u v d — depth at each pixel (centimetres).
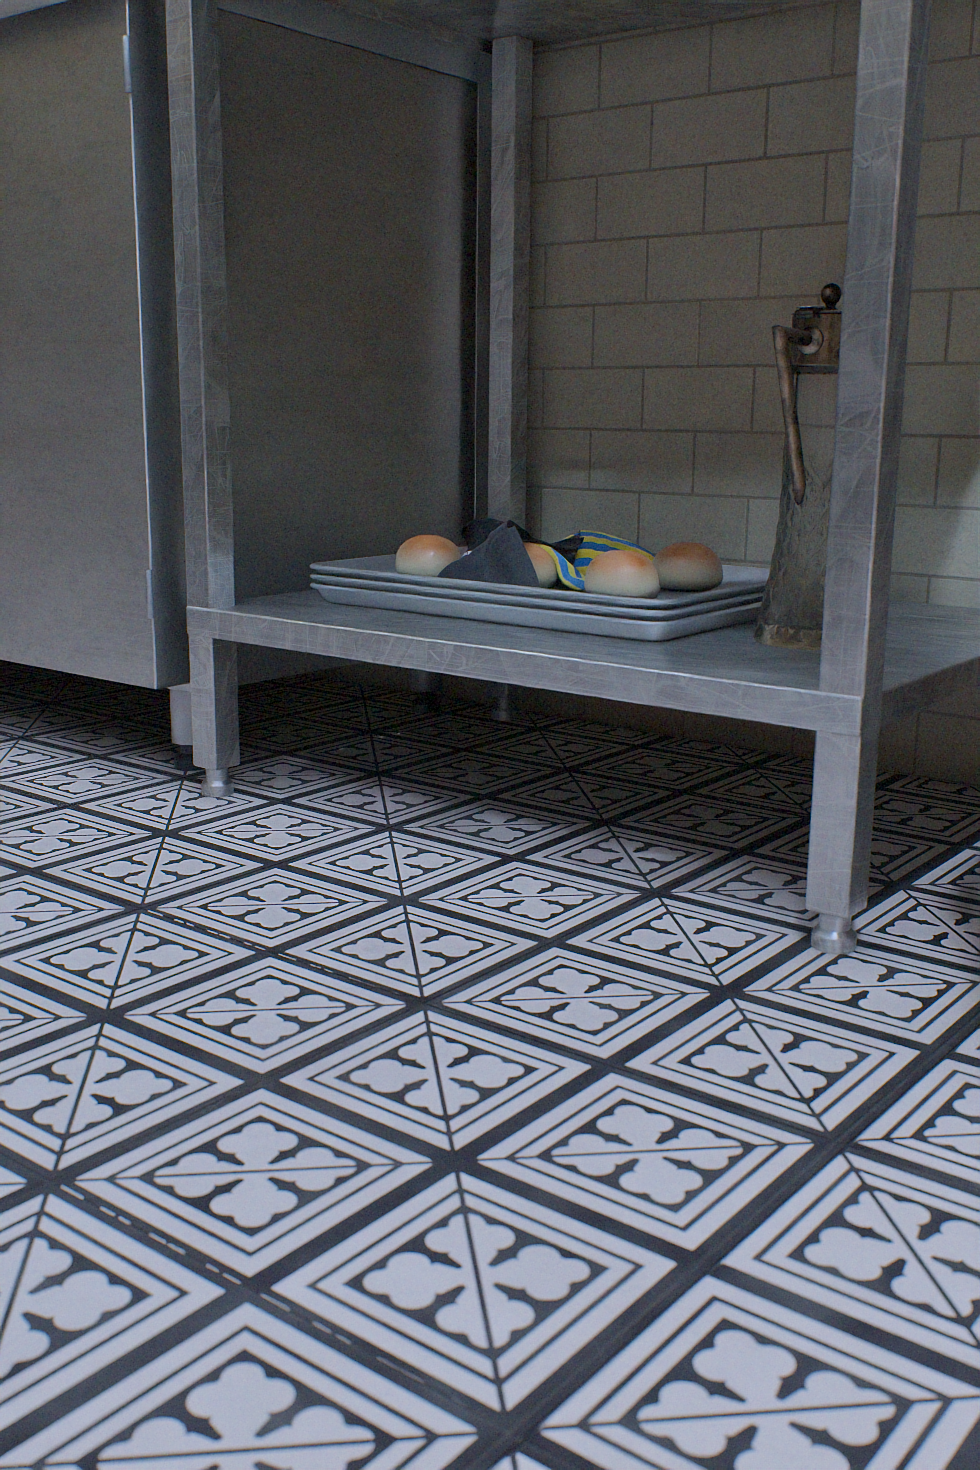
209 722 149.3
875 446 100.3
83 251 145.3
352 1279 68.1
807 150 158.3
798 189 159.7
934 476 155.7
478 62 174.7
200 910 117.6
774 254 162.7
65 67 142.3
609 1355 62.8
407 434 174.7
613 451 180.2
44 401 153.4
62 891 121.9
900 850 135.3
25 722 186.4
